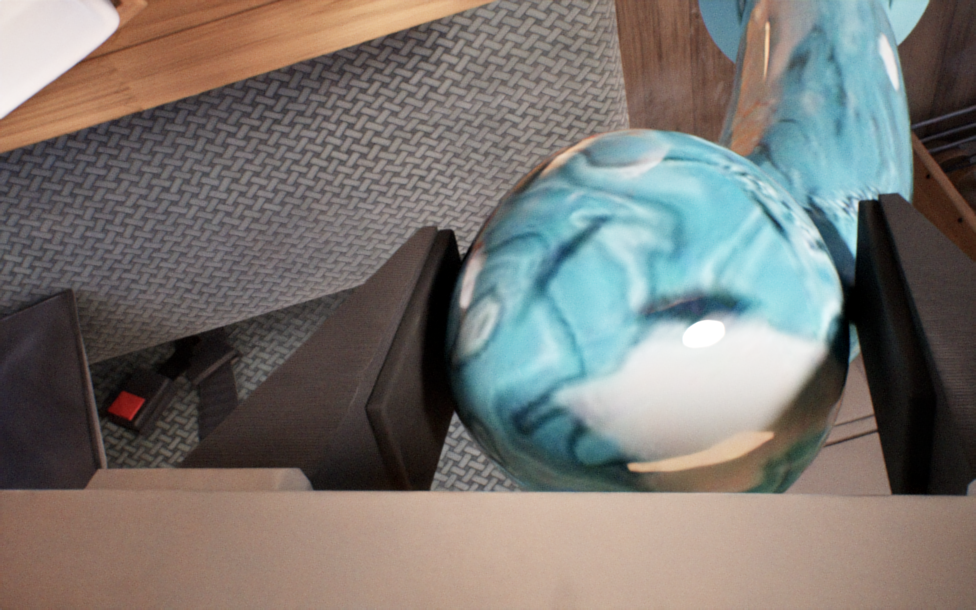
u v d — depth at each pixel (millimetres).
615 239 87
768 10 189
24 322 906
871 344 97
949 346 78
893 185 128
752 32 187
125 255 899
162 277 931
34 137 451
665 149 94
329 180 882
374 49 787
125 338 992
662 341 84
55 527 51
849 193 117
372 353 92
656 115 1668
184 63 437
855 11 176
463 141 877
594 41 825
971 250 1620
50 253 878
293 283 978
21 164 796
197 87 448
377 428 90
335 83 806
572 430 86
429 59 805
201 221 886
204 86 448
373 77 809
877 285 91
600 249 87
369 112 836
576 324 85
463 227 965
